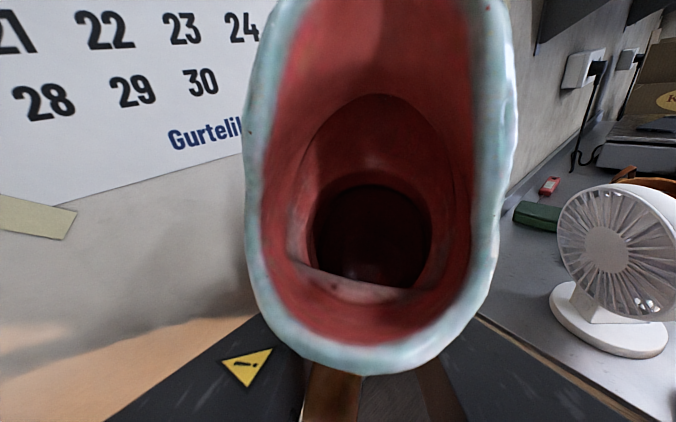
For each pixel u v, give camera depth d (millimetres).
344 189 146
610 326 337
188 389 53
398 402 393
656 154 642
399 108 112
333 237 225
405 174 119
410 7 54
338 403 68
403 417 376
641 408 273
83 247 150
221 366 59
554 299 385
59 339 156
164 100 154
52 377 159
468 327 72
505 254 506
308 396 70
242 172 197
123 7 132
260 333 72
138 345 186
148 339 189
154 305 185
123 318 174
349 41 60
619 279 293
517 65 456
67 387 165
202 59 160
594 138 973
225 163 187
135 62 141
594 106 1028
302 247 103
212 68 164
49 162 131
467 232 69
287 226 96
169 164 165
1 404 147
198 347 217
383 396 404
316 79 62
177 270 188
